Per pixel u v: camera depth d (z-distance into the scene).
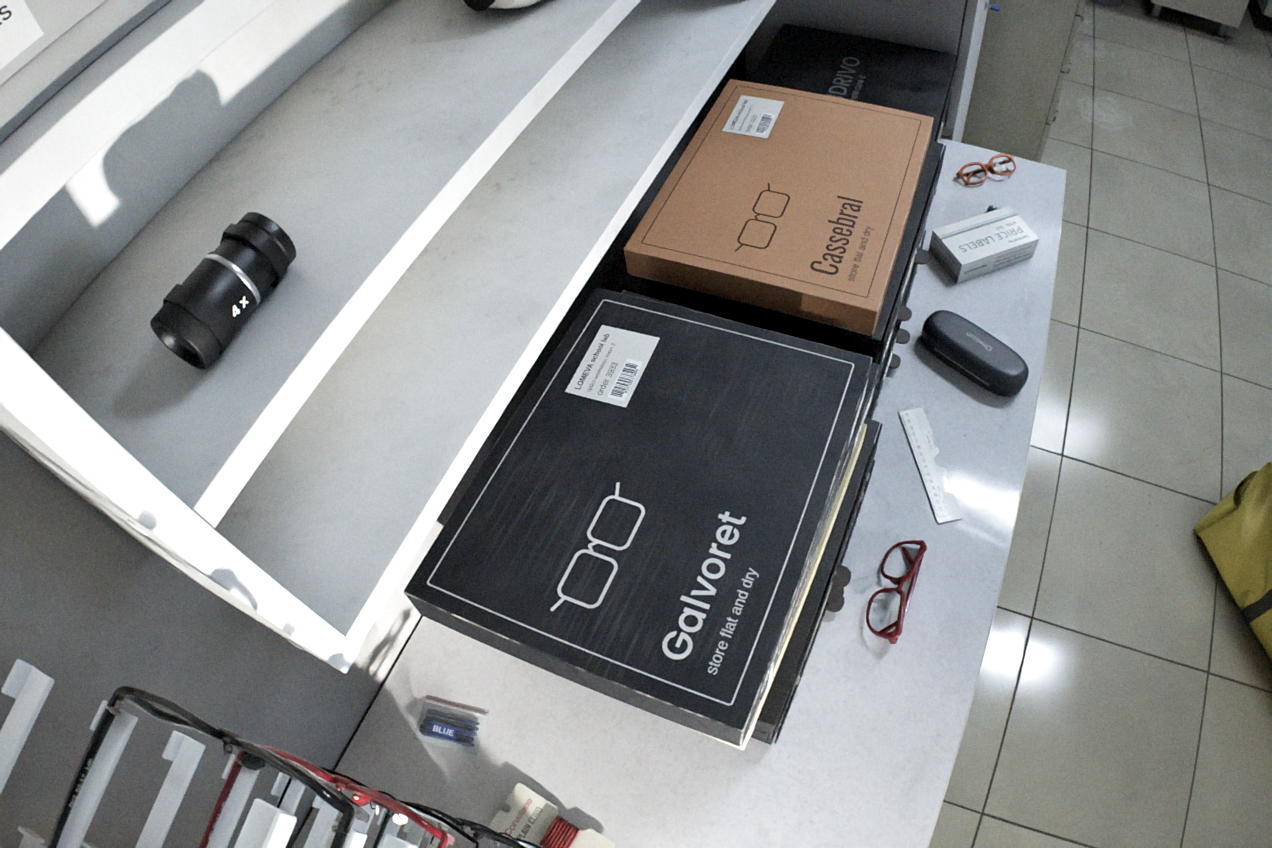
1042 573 1.672
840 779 0.746
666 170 1.216
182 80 0.420
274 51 0.477
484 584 0.562
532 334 0.549
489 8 0.525
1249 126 2.522
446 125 0.440
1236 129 2.517
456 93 0.460
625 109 0.696
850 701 0.792
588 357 0.691
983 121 2.251
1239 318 2.005
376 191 0.411
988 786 1.425
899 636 0.826
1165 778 1.359
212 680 0.598
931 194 0.867
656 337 0.699
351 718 0.819
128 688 0.300
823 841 0.712
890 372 1.030
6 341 0.205
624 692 0.516
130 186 0.411
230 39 0.441
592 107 0.704
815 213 0.808
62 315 0.393
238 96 0.464
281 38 0.479
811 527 0.568
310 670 0.727
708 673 0.506
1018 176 1.230
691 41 0.757
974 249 1.088
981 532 0.883
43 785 0.443
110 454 0.255
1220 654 1.484
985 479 0.921
